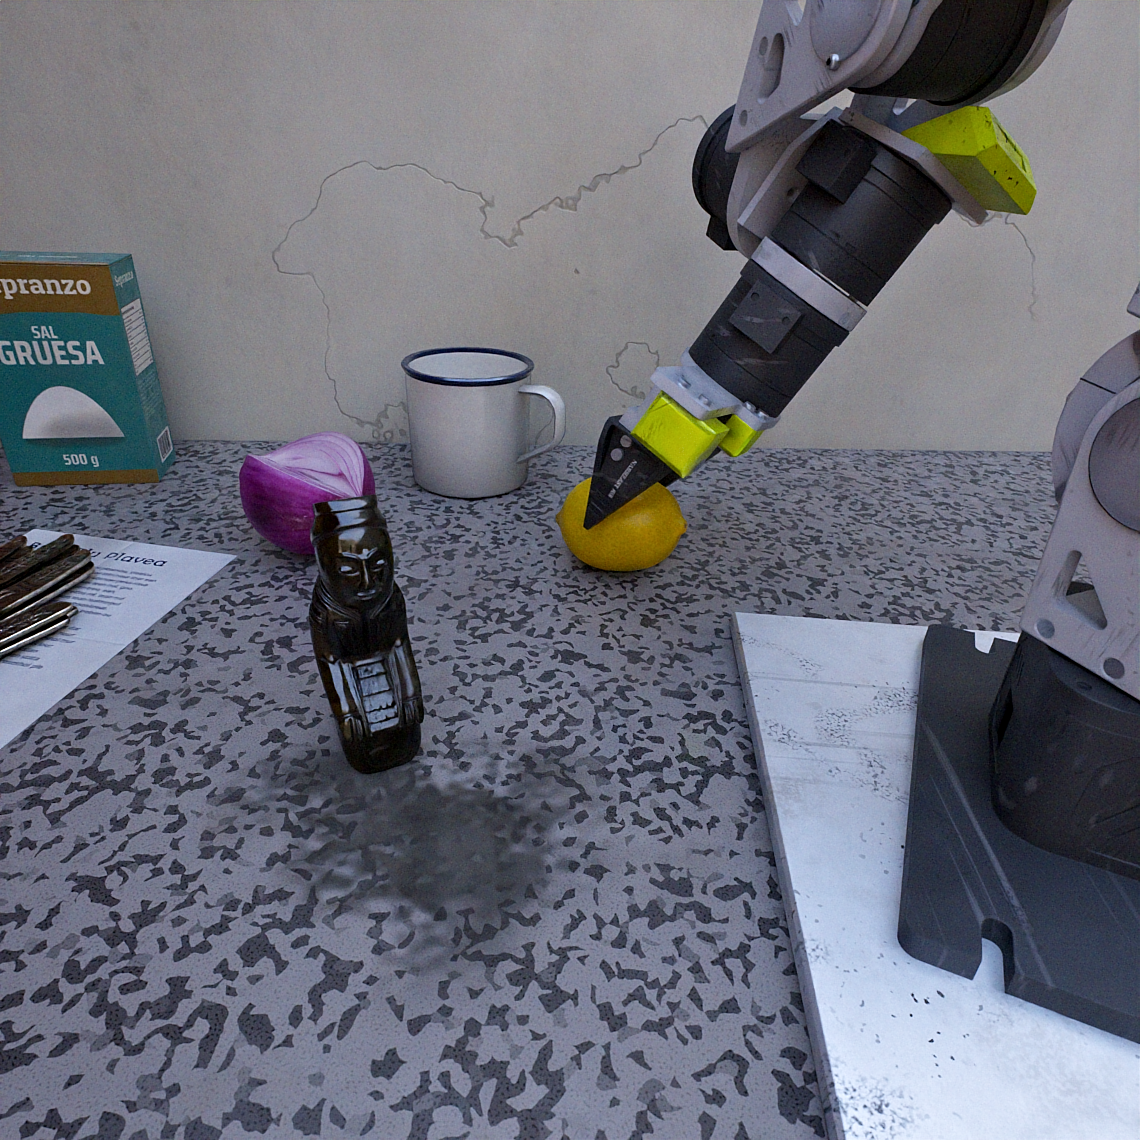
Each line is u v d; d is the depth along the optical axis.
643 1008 0.211
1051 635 0.236
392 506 0.489
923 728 0.290
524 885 0.244
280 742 0.296
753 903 0.242
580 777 0.287
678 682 0.340
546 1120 0.186
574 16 0.474
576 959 0.223
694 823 0.270
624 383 0.589
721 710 0.325
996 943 0.221
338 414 0.583
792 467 0.581
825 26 0.276
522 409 0.495
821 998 0.205
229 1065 0.193
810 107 0.297
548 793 0.279
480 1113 0.186
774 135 0.332
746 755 0.301
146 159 0.493
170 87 0.475
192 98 0.479
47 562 0.394
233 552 0.427
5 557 0.390
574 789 0.281
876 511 0.515
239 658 0.342
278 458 0.434
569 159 0.512
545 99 0.494
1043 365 0.608
